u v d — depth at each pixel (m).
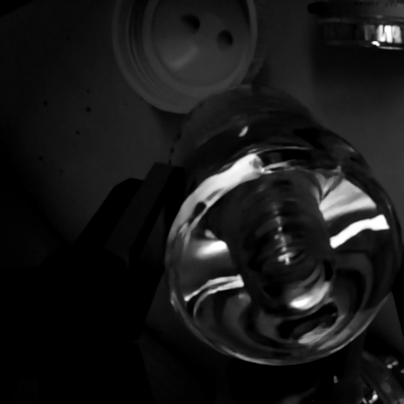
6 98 0.245
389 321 0.268
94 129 0.245
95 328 0.054
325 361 0.291
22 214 0.266
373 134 0.219
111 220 0.080
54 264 0.060
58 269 0.059
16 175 0.271
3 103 0.247
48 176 0.266
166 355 0.305
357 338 0.186
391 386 0.238
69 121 0.245
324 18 0.161
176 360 0.310
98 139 0.247
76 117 0.243
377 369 0.242
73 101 0.239
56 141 0.253
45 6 0.214
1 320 0.054
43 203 0.277
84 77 0.231
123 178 0.256
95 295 0.058
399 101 0.209
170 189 0.087
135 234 0.073
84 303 0.056
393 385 0.239
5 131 0.257
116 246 0.069
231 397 0.325
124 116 0.238
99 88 0.232
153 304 0.297
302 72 0.211
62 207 0.275
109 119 0.240
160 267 0.094
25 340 0.057
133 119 0.238
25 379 0.325
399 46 0.159
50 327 0.051
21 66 0.233
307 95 0.216
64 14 0.215
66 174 0.263
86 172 0.259
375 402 0.238
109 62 0.224
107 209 0.082
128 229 0.073
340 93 0.213
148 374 0.283
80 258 0.061
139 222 0.076
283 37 0.205
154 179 0.088
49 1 0.213
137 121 0.238
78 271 0.058
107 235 0.076
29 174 0.268
